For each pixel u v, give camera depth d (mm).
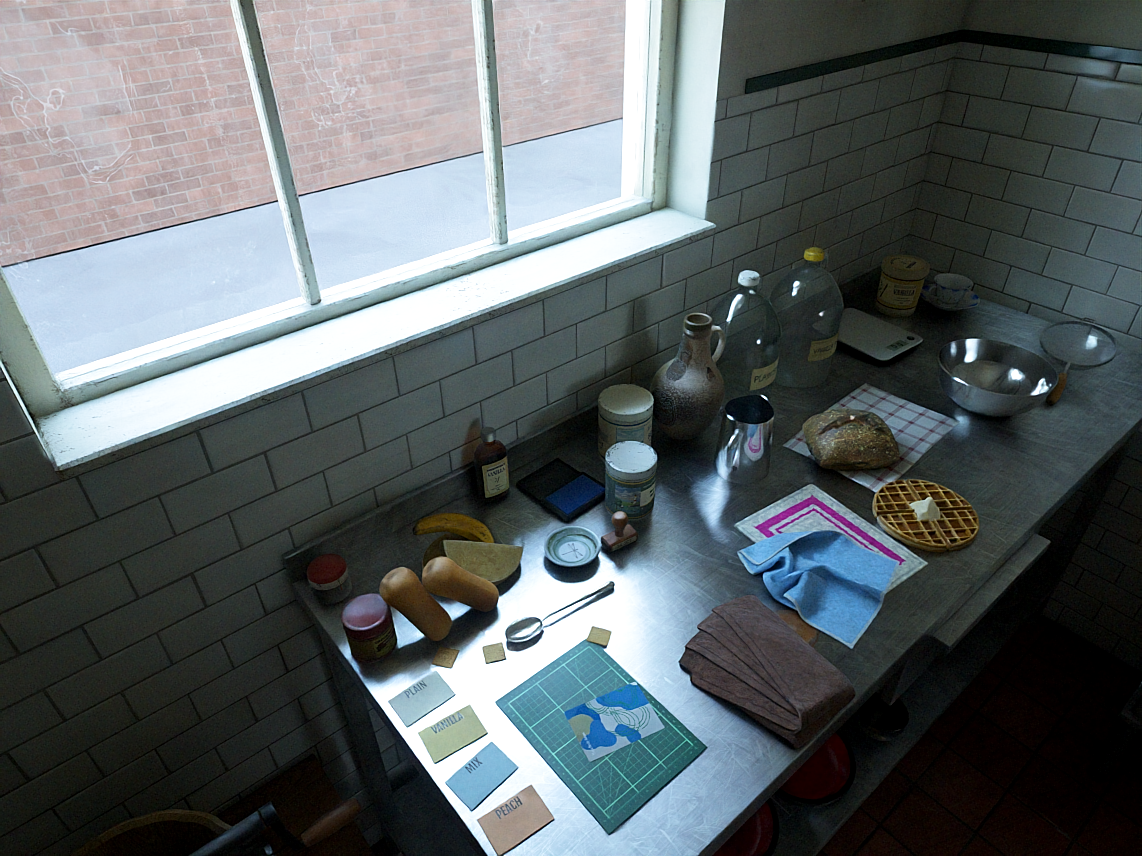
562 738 1024
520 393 1429
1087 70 1702
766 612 1166
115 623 1099
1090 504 2006
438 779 982
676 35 1433
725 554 1300
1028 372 1654
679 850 906
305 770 1459
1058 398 1640
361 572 1279
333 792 1423
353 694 1398
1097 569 2126
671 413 1477
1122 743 1797
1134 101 1659
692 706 1063
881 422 1474
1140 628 2096
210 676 1253
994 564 1280
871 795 1872
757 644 1105
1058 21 1711
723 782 973
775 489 1435
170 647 1177
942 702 1851
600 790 965
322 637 1309
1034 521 1355
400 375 1230
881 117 1806
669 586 1243
